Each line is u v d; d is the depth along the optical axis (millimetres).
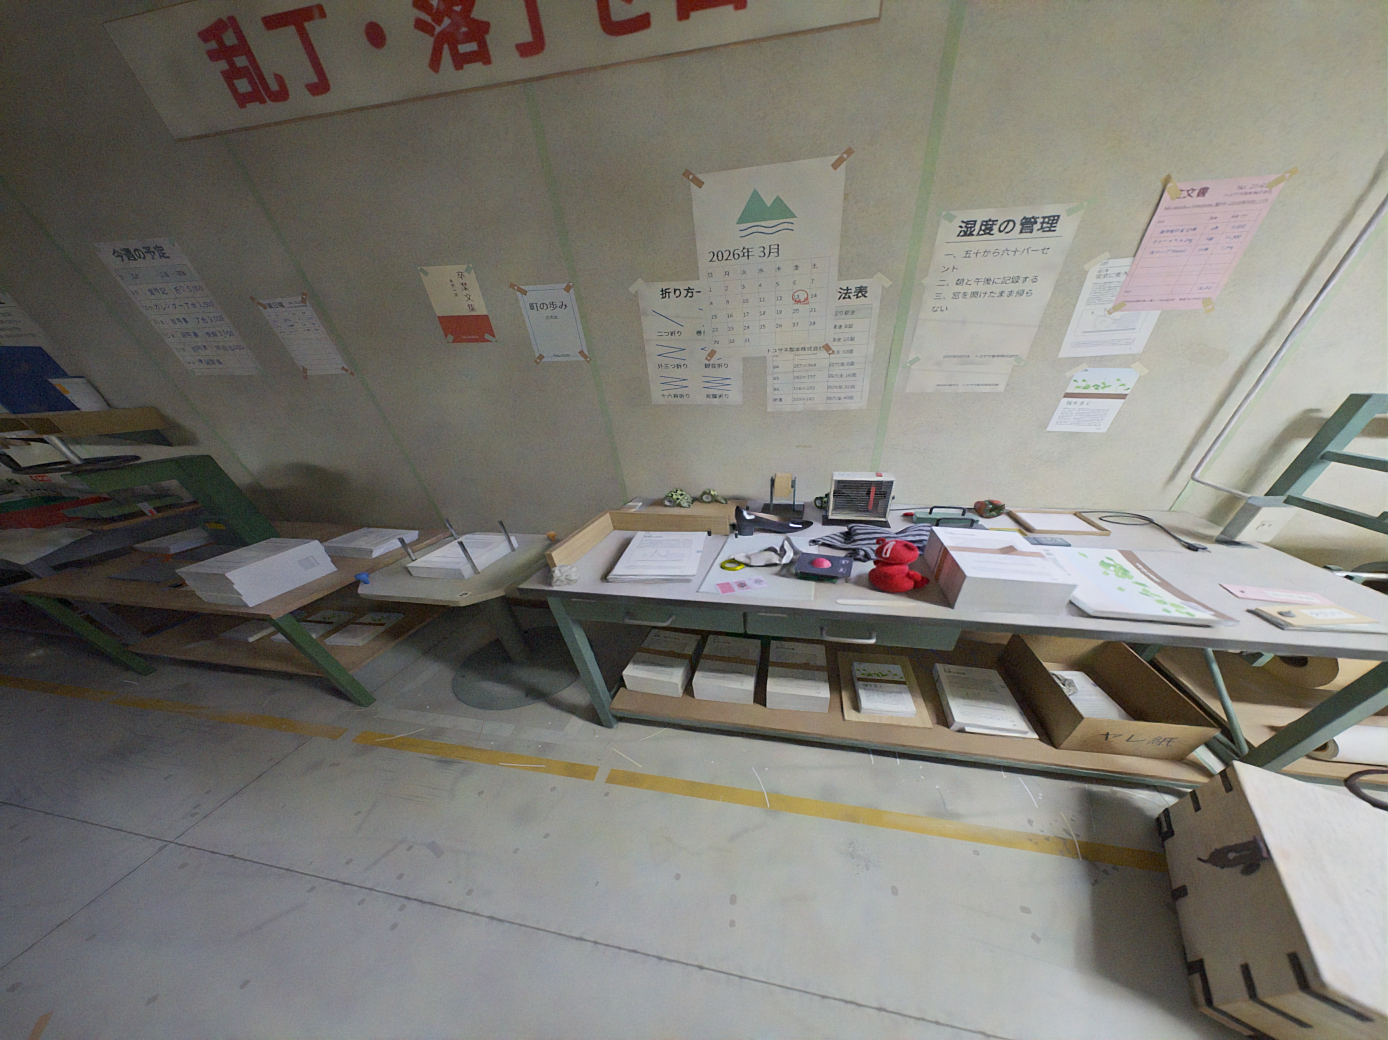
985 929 887
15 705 1597
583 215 1081
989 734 1188
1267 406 1081
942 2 781
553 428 1483
